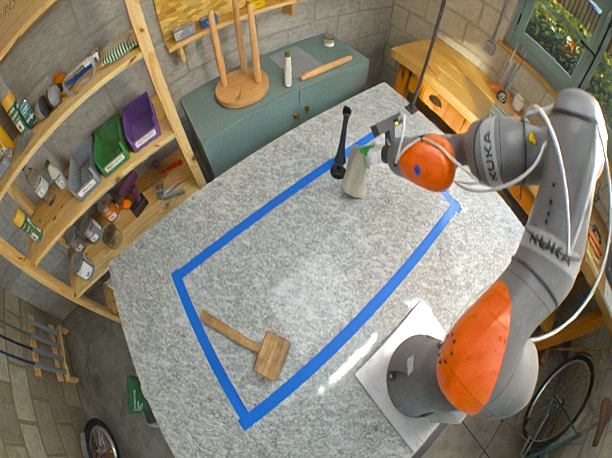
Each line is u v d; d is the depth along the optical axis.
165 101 0.783
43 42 0.407
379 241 0.868
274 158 1.020
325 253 0.843
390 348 0.692
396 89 1.526
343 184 0.903
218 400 0.614
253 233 0.866
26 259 0.562
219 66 1.042
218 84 1.157
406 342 0.675
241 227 0.875
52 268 0.999
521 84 1.137
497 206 0.961
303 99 1.253
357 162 0.830
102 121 0.891
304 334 0.722
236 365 0.668
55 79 0.527
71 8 0.438
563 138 0.226
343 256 0.840
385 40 1.973
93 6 0.520
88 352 1.197
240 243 0.848
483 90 1.218
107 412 1.032
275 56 1.341
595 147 0.172
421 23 1.577
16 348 0.574
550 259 0.254
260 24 1.197
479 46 1.279
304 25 1.386
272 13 1.191
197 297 0.754
